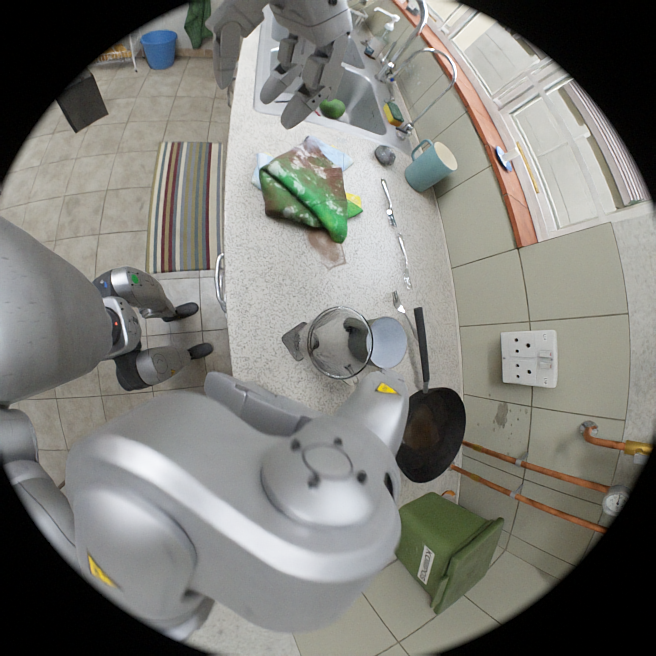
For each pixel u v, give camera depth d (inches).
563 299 12.64
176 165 42.33
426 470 18.67
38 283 5.57
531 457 14.57
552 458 12.77
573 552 8.40
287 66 5.77
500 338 18.10
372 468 2.52
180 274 42.66
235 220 14.29
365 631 9.96
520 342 15.27
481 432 19.84
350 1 18.80
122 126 36.14
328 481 1.99
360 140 19.51
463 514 15.26
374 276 18.54
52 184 29.29
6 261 4.00
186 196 43.36
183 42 36.80
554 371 12.66
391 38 21.17
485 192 17.39
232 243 14.14
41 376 5.35
